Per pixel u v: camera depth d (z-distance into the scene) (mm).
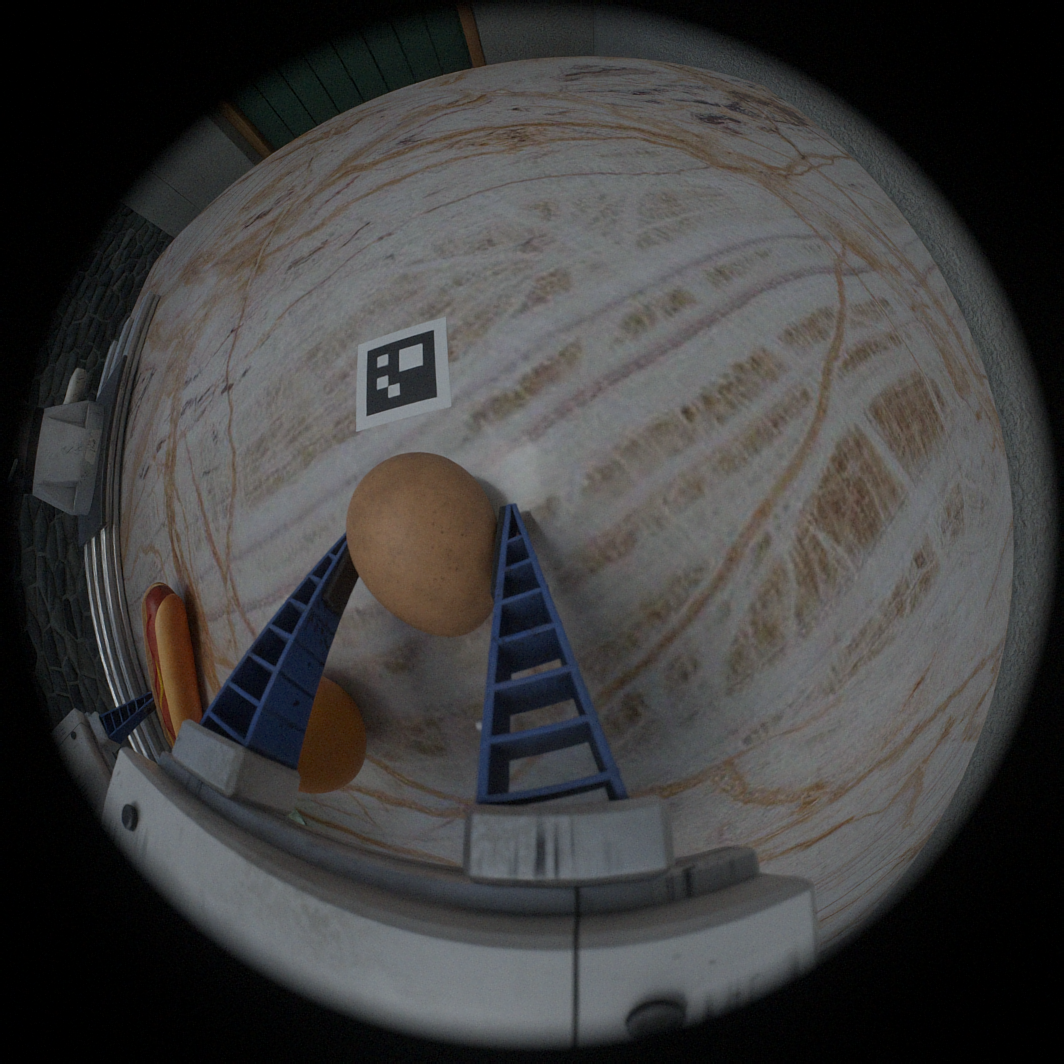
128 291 1026
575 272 113
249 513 128
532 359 114
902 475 95
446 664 116
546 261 114
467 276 118
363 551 74
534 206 115
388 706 119
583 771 110
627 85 110
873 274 94
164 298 159
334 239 128
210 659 133
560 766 111
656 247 109
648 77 108
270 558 126
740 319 106
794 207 100
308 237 131
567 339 113
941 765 76
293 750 52
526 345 115
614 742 109
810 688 100
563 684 56
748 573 105
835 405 101
